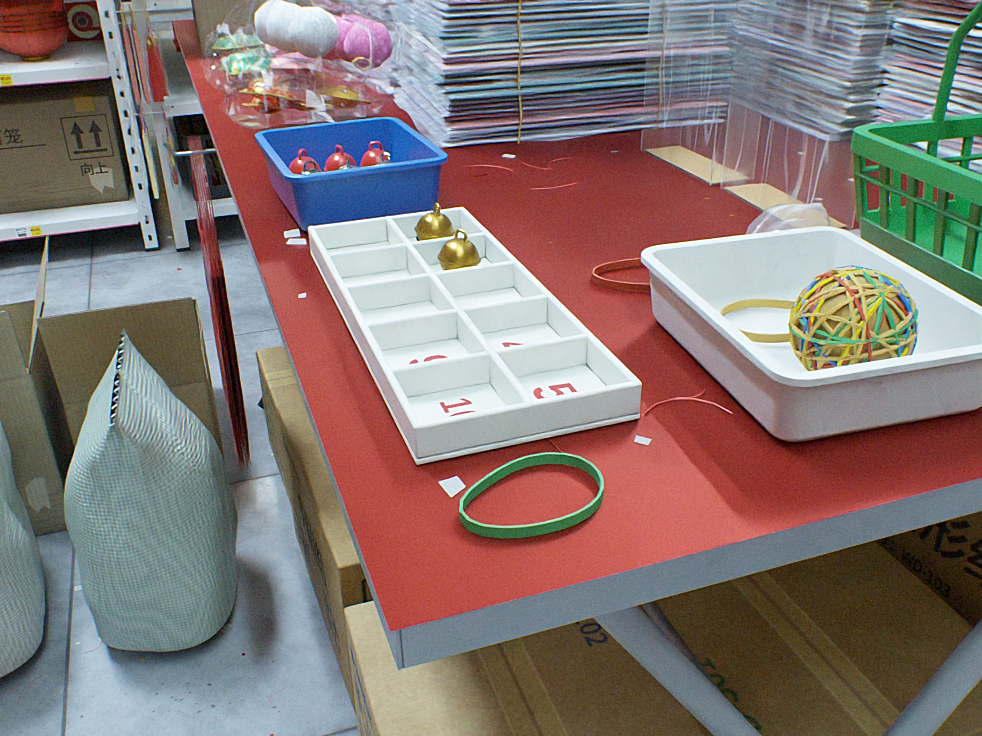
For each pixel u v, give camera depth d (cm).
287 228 67.1
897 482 38.9
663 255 51.8
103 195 266.1
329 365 48.7
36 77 236.5
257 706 122.0
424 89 92.6
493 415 40.6
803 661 106.4
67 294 240.4
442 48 84.1
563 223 67.2
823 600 115.1
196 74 116.5
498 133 86.1
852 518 37.7
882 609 113.5
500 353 45.6
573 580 33.9
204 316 227.5
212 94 106.3
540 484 39.2
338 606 115.1
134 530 115.4
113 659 129.6
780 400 40.2
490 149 84.5
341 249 62.2
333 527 114.9
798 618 112.4
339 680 125.7
